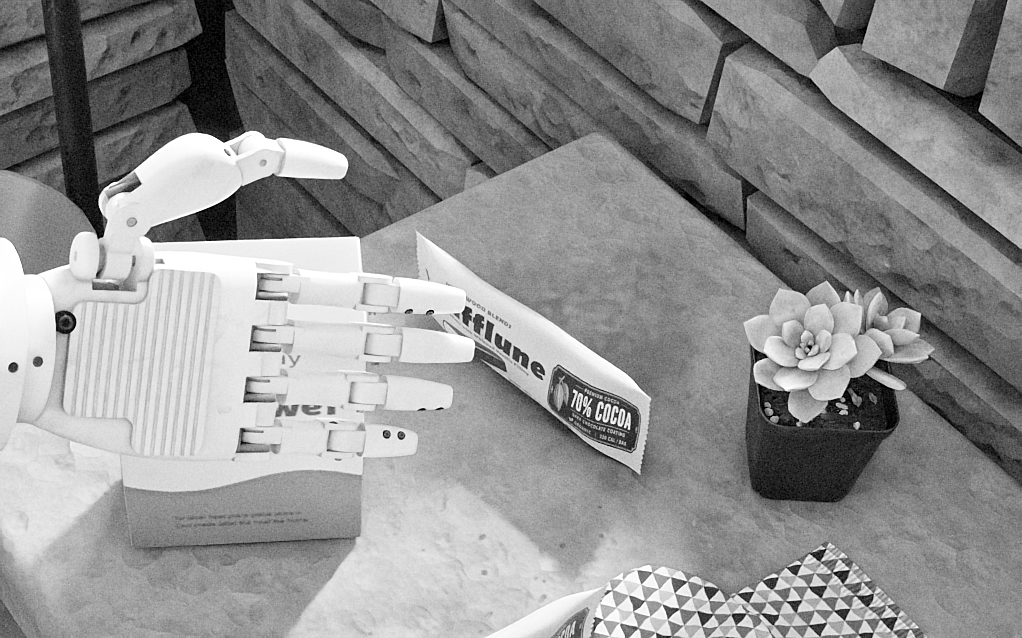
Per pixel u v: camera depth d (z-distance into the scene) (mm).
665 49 1031
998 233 890
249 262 649
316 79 1428
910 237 919
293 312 719
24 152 1499
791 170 975
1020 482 931
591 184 1025
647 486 866
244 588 801
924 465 892
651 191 1025
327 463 780
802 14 950
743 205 1047
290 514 804
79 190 1197
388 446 690
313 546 822
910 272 933
